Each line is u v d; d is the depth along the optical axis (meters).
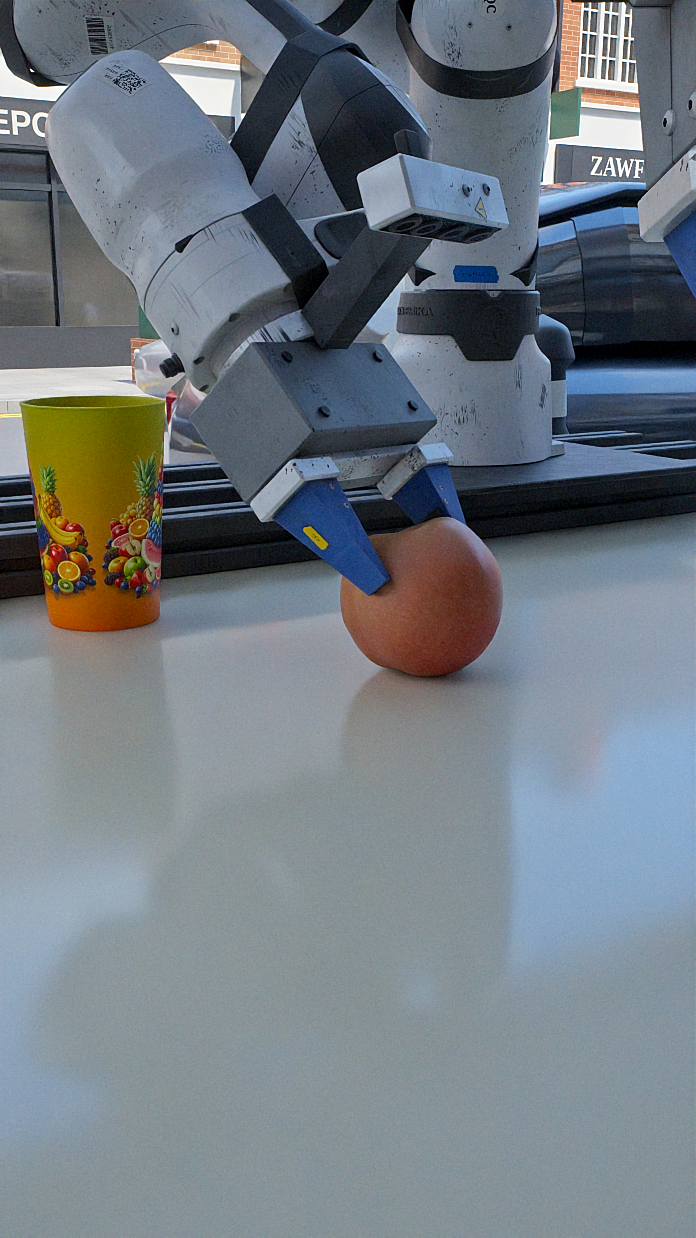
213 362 0.612
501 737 0.520
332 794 0.460
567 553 0.886
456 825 0.434
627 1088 0.291
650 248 3.482
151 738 0.517
